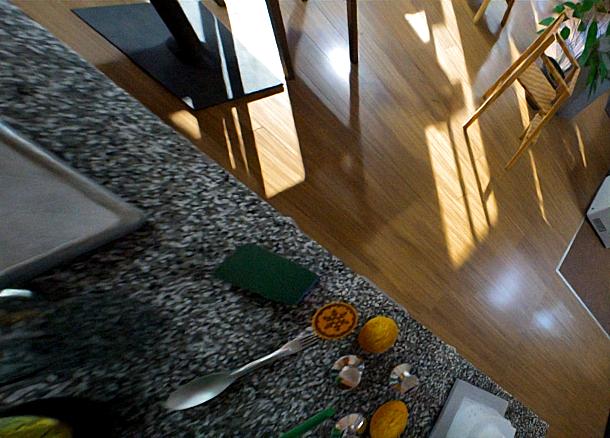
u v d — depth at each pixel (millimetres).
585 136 3062
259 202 384
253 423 347
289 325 386
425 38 1681
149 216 315
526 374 1839
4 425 193
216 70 976
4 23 270
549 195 2370
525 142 1740
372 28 1442
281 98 1111
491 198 1866
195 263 334
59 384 261
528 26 2566
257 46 1082
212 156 944
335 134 1233
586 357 2381
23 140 257
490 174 1896
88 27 804
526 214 2106
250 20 1079
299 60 1178
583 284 2535
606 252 2977
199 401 313
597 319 2616
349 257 1195
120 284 294
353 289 451
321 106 1210
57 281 269
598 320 2626
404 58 1552
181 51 903
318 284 418
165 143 332
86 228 283
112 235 286
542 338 2011
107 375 280
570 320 2298
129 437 283
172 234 324
